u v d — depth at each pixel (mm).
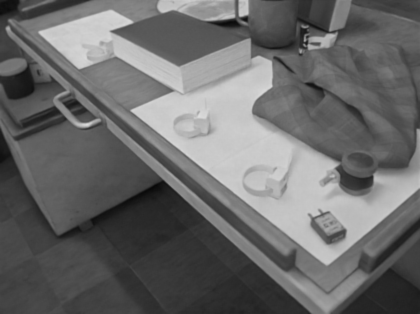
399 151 419
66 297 1195
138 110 566
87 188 1344
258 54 677
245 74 625
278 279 362
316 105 525
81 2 971
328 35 658
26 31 783
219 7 859
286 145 482
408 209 359
